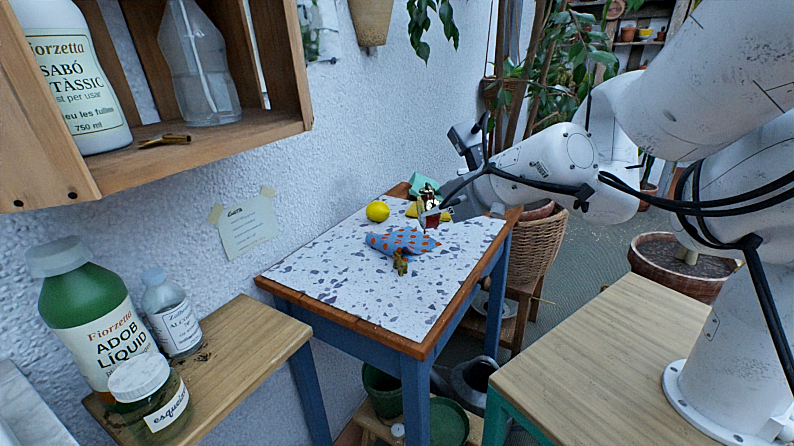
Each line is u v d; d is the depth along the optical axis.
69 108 0.341
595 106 0.396
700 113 0.228
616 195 0.382
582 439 0.422
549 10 1.018
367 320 0.598
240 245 0.696
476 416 0.980
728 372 0.394
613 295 0.643
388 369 0.657
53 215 0.452
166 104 0.524
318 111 0.803
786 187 0.237
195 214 0.609
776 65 0.179
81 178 0.285
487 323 1.157
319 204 0.872
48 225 0.449
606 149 0.398
